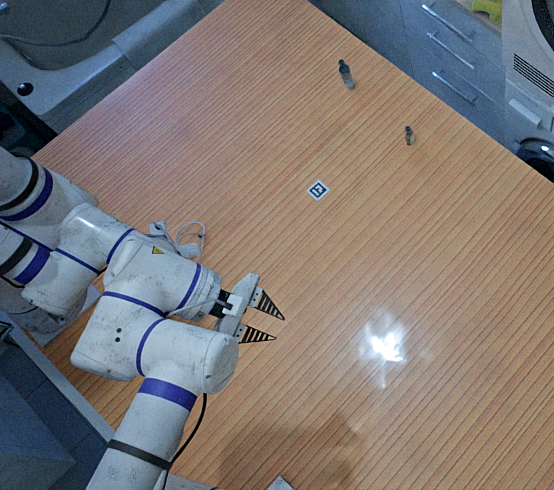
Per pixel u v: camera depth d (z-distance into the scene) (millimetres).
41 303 1420
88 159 2013
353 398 1742
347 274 1867
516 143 2372
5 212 1560
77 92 2419
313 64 2127
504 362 1771
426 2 2374
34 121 3033
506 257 1879
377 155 2004
